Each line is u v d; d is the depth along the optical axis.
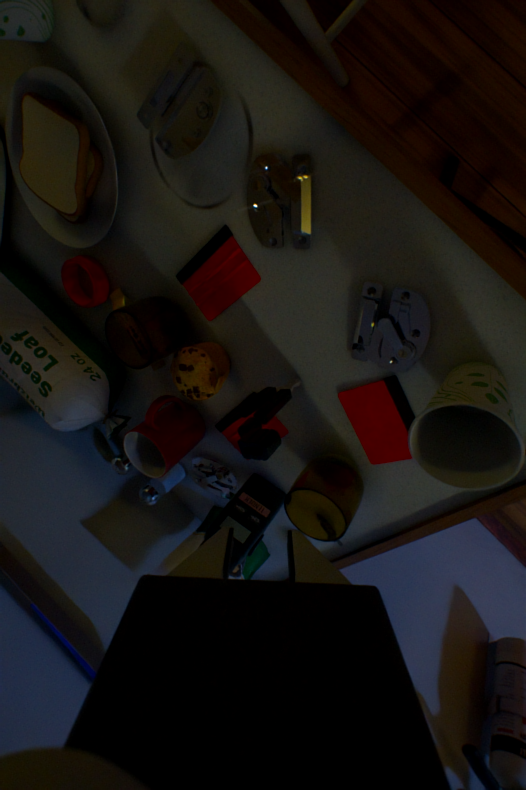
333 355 0.454
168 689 0.099
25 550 0.577
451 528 1.122
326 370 0.467
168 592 0.130
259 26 0.343
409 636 0.841
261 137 0.390
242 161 0.410
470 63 0.836
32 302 0.618
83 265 0.559
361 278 0.401
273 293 0.458
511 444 0.321
